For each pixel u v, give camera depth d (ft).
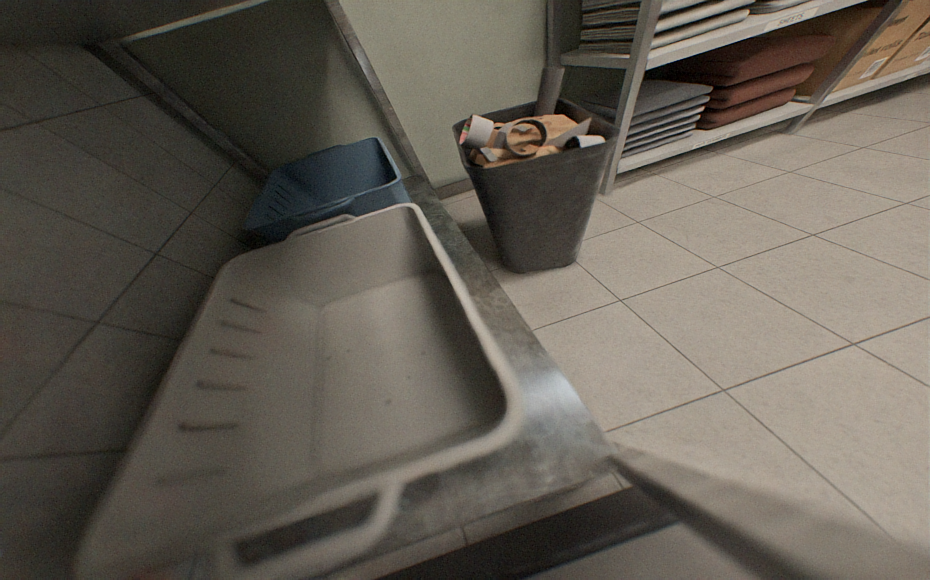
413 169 3.816
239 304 1.527
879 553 0.260
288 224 1.989
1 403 0.910
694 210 2.971
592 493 1.537
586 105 3.251
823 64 3.163
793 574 0.296
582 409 1.286
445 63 2.895
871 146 3.093
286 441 1.301
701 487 0.535
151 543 0.761
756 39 3.085
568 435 1.225
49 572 0.832
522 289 2.699
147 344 1.371
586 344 2.160
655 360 1.965
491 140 2.079
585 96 3.660
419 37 2.657
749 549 0.366
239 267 1.657
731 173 3.285
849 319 1.885
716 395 1.738
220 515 0.920
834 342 1.807
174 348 1.472
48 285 1.161
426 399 1.469
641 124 3.003
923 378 1.583
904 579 0.228
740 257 2.425
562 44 3.067
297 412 1.443
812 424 1.545
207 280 1.885
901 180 2.653
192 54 2.318
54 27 1.483
